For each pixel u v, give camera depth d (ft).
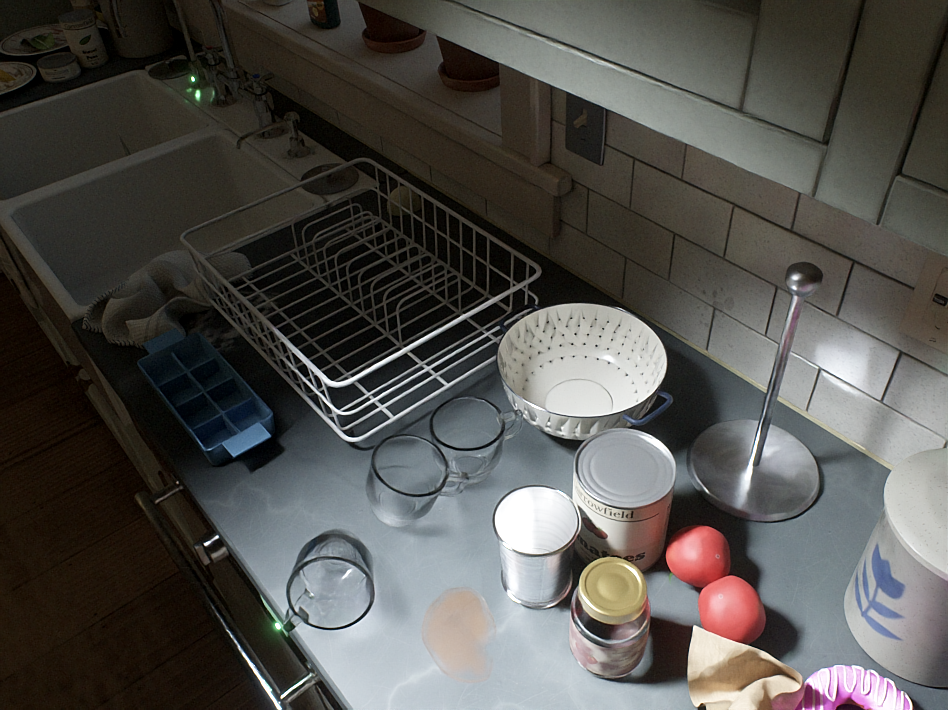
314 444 3.284
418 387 3.495
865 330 2.861
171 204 5.401
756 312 3.224
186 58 6.325
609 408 3.270
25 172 6.018
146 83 6.155
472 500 3.036
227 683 5.707
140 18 6.186
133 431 5.493
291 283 4.094
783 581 2.721
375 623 2.685
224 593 5.057
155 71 6.117
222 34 5.110
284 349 3.724
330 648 2.628
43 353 8.458
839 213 2.723
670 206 3.321
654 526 2.616
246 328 3.616
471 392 3.456
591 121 3.425
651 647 2.574
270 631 3.831
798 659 2.520
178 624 6.067
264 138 5.259
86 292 5.287
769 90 1.494
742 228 3.080
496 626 2.654
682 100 1.662
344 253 4.264
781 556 2.792
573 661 2.553
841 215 2.721
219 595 6.231
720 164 3.018
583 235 3.856
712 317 3.441
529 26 1.915
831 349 3.019
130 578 6.384
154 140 6.515
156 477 5.836
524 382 3.340
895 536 2.238
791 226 2.906
